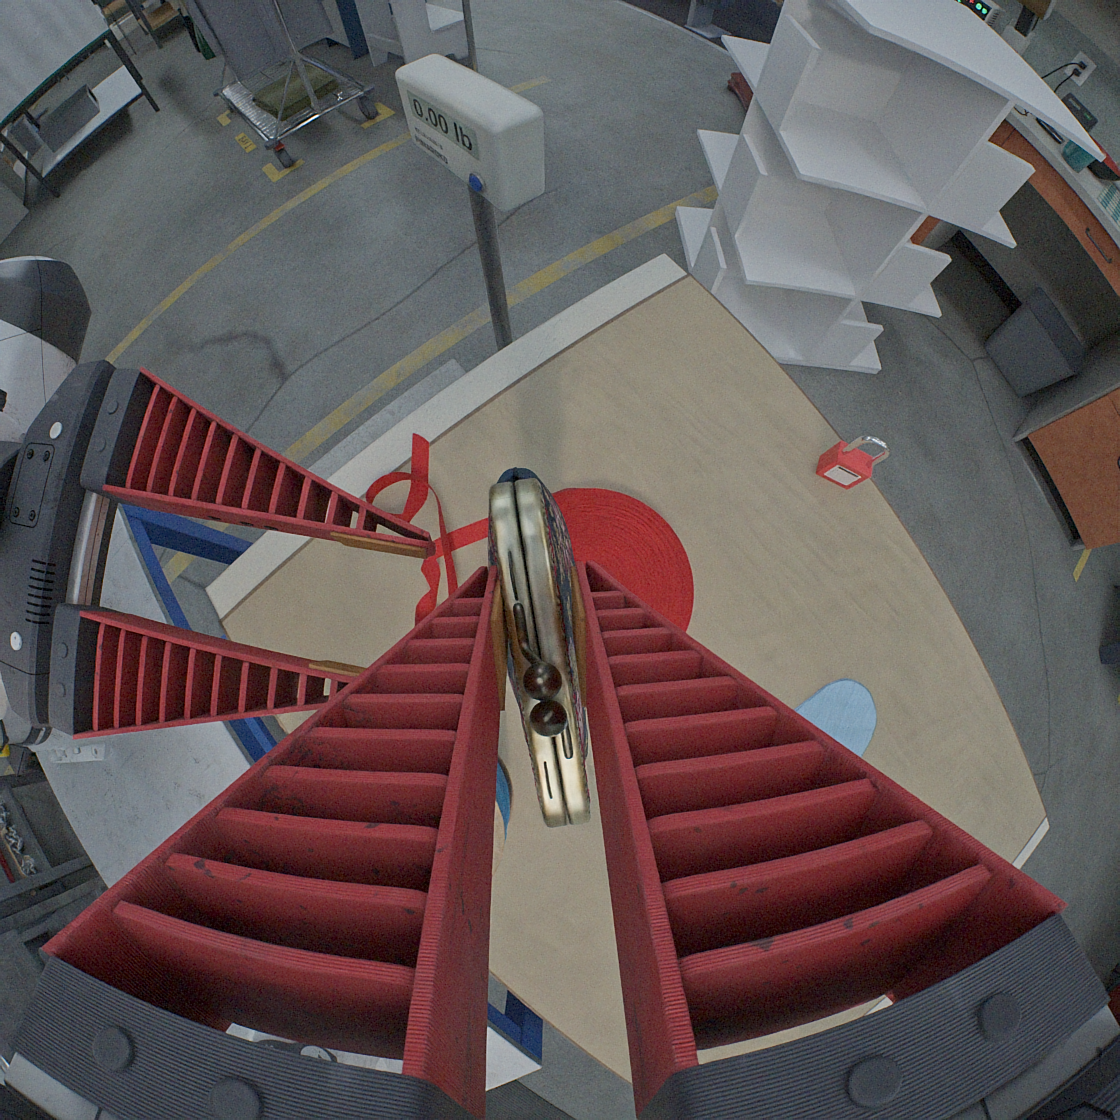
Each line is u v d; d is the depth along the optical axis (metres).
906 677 0.438
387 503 0.464
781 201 1.062
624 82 1.622
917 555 0.454
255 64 1.097
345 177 1.545
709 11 1.622
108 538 0.147
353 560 0.457
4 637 0.104
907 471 1.376
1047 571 1.329
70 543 0.124
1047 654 1.290
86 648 0.119
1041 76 0.587
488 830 0.072
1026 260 1.228
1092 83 0.438
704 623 0.448
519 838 0.424
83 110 1.406
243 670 0.126
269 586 0.455
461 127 0.429
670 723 0.064
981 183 0.563
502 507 0.111
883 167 0.697
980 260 1.448
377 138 1.577
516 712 0.439
